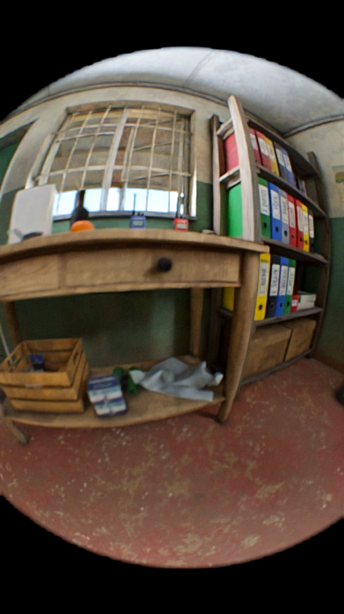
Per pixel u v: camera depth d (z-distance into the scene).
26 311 0.584
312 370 0.948
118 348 0.834
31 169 0.357
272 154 0.548
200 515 0.195
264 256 0.645
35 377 0.336
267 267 0.666
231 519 0.161
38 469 0.198
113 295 0.760
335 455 0.265
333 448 0.308
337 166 0.516
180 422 0.644
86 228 0.317
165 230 0.309
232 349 0.532
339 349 0.877
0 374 0.266
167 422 0.640
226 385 0.576
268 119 0.625
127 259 0.331
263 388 0.854
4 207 0.358
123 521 0.135
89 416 0.426
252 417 0.647
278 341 0.847
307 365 1.023
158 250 0.350
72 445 0.404
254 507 0.192
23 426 0.361
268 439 0.498
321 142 0.493
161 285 0.376
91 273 0.308
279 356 0.906
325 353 1.004
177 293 0.884
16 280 0.233
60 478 0.219
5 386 0.278
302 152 0.748
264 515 0.142
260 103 0.428
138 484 0.313
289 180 0.623
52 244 0.231
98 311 0.749
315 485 0.178
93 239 0.262
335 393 0.650
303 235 0.726
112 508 0.180
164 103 0.460
